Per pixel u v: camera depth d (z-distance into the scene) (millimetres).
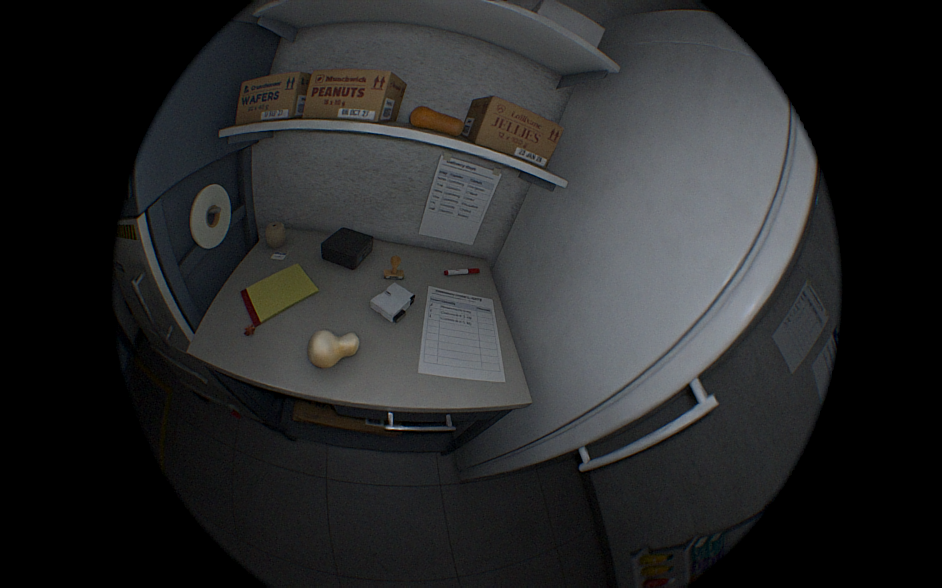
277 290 467
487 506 865
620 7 222
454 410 452
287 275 516
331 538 452
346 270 630
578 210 496
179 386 435
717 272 193
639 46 224
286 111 277
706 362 192
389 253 761
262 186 535
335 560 349
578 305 468
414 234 820
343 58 349
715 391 544
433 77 467
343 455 848
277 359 357
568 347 476
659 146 273
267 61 211
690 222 235
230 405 524
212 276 378
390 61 402
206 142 179
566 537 729
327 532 471
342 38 294
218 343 289
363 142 562
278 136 446
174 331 215
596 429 347
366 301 574
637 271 334
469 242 876
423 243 852
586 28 240
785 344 245
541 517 844
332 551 389
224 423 565
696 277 226
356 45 330
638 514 596
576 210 503
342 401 367
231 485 332
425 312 619
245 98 193
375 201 705
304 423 763
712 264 201
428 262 796
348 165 598
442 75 467
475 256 933
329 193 642
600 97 398
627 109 326
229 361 283
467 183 718
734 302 163
